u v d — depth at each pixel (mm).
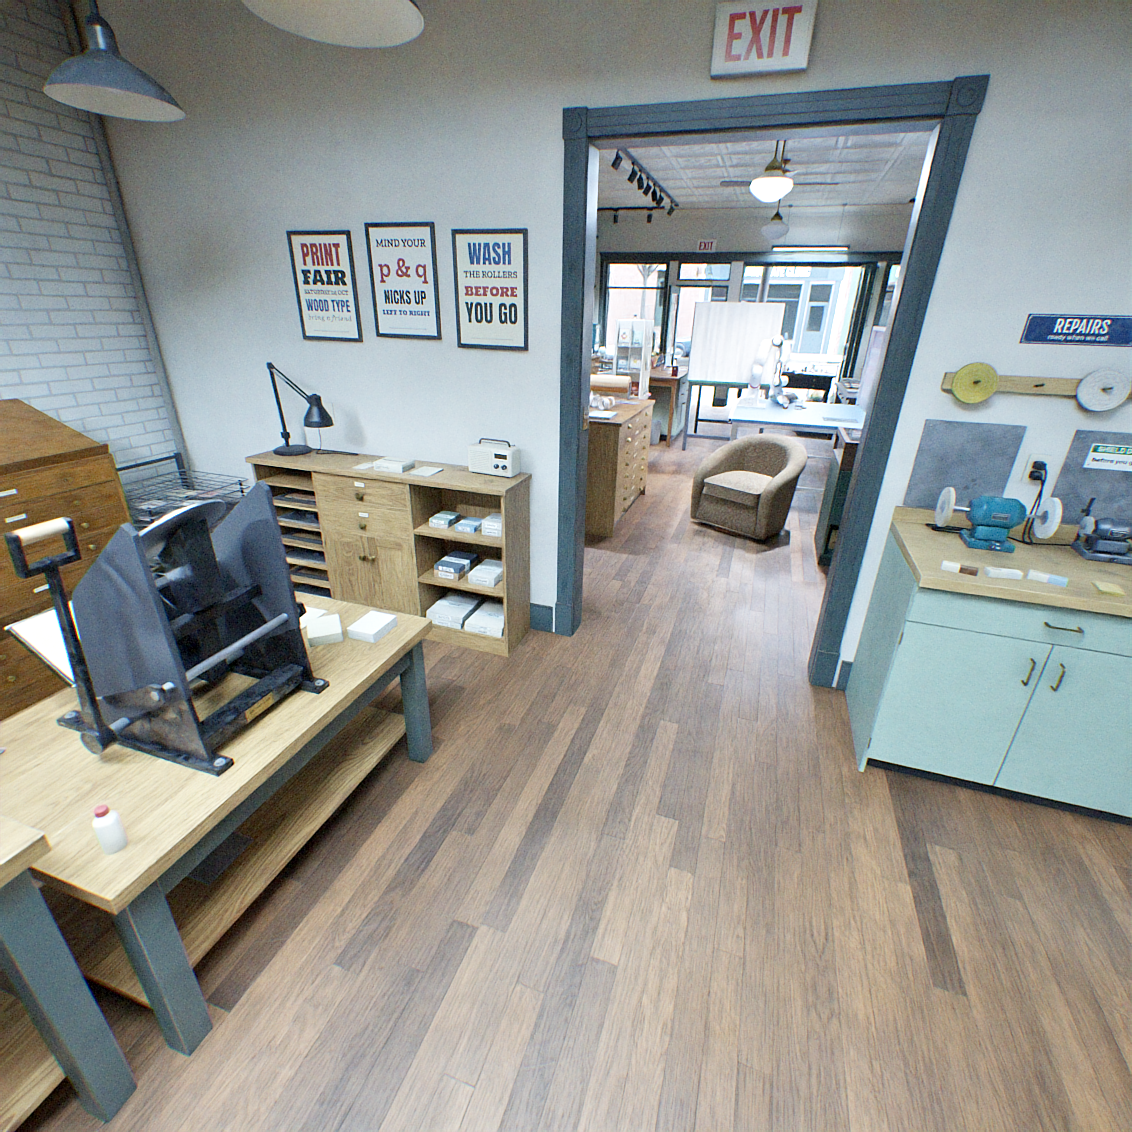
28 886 1064
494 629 3022
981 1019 1532
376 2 1437
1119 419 2117
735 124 2131
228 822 1428
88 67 1883
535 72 2284
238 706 1544
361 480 2908
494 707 2657
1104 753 1996
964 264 2088
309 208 2794
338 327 2980
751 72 2041
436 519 2957
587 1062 1420
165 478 3602
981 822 2126
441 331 2818
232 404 3406
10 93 2650
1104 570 2016
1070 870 1952
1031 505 2308
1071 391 2114
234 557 1630
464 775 2269
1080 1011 1558
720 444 8044
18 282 2775
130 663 1367
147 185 3029
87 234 3014
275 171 2778
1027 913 1807
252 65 2623
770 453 4897
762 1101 1360
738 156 6590
